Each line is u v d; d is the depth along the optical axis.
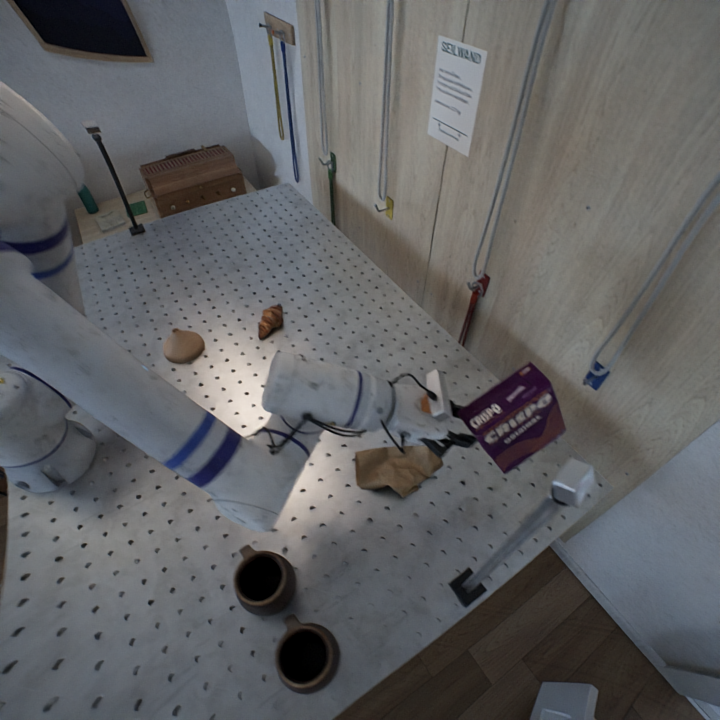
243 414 1.153
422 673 1.505
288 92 2.101
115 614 0.822
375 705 1.433
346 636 0.823
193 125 2.711
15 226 0.543
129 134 2.529
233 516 0.633
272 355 1.297
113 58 2.272
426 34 1.191
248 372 1.250
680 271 0.882
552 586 1.722
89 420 1.117
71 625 0.813
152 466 1.042
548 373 1.375
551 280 1.205
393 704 1.437
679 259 0.831
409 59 1.297
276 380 0.593
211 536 0.939
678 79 0.754
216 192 2.621
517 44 0.971
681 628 1.362
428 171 1.463
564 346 1.268
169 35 2.337
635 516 1.332
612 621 1.633
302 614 0.846
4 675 0.784
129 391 0.529
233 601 0.854
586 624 1.625
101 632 0.813
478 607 1.665
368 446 1.103
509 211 1.231
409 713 1.422
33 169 0.513
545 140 1.029
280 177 2.814
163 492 1.000
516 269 1.303
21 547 0.901
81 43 2.214
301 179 2.521
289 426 0.682
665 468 1.156
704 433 1.010
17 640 0.808
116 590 0.850
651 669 1.544
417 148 1.461
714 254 0.809
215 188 2.601
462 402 1.209
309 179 2.421
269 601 0.735
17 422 0.833
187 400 0.592
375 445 1.106
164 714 0.734
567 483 0.430
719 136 0.737
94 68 2.277
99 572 0.871
